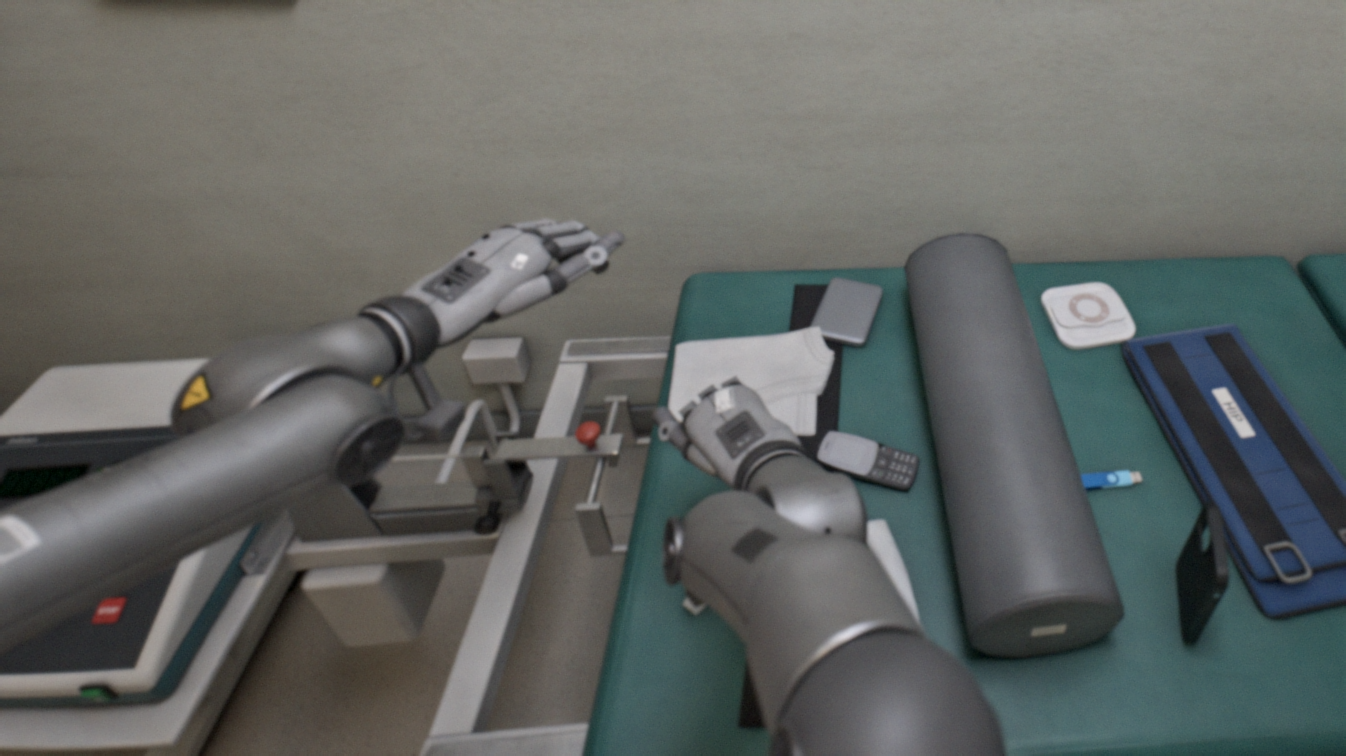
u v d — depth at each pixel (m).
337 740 1.248
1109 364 1.176
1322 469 1.016
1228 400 1.097
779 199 1.351
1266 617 0.901
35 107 1.146
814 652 0.395
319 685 1.305
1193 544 0.883
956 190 1.369
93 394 1.015
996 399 0.968
